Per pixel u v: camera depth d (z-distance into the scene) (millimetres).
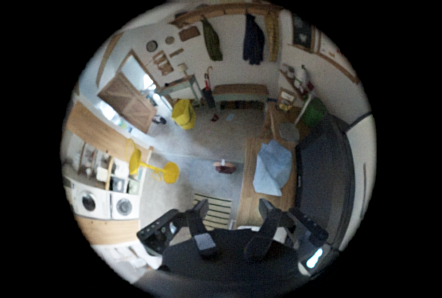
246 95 1237
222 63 1015
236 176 1231
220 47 737
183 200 1257
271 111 499
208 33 452
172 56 830
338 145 82
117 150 953
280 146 360
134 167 756
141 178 1527
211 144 1505
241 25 319
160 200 1332
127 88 1174
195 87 1553
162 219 58
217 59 908
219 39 601
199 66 1093
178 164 1512
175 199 1288
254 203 307
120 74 751
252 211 297
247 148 397
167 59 869
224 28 407
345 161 60
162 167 1576
